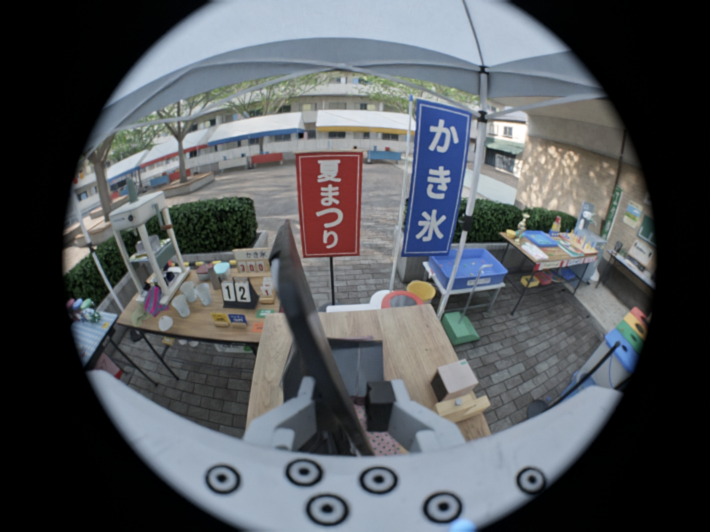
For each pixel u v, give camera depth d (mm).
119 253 1390
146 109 587
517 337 1666
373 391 73
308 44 642
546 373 1252
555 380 1162
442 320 1883
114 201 6981
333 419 67
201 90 650
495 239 2339
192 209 1779
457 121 1246
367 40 660
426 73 771
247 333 891
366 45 676
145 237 771
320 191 1389
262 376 530
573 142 2590
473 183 1071
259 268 1271
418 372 570
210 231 1863
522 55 458
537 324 1770
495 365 1444
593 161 2220
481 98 819
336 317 758
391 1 408
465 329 1677
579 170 2648
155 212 844
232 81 673
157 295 904
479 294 2244
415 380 547
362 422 439
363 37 646
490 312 1990
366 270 2607
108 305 1130
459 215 2114
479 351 1591
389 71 762
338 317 758
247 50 597
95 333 587
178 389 1076
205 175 7590
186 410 954
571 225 2430
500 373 1368
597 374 823
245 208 1900
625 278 1780
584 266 2056
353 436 50
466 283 1724
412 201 1538
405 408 62
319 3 410
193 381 1181
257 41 569
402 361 606
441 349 638
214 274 1086
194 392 1104
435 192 1519
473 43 575
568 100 360
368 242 3213
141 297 900
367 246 3109
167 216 969
